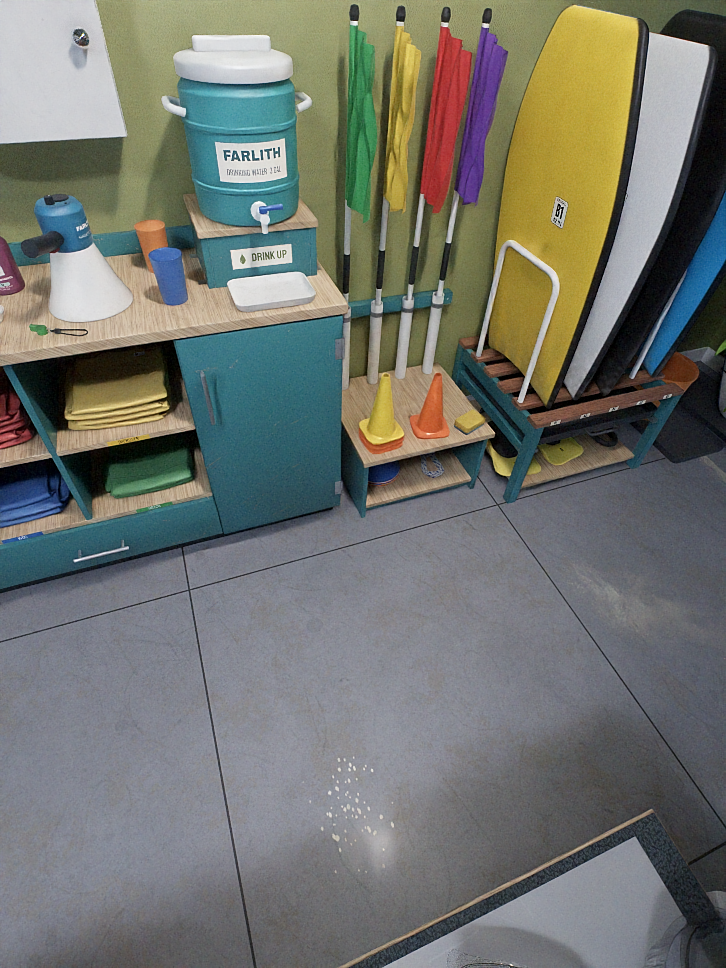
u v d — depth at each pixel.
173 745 1.435
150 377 1.476
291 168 1.257
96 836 1.282
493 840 1.315
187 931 1.168
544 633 1.720
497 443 2.202
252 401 1.466
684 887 0.618
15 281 1.298
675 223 1.507
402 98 1.320
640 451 2.209
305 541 1.934
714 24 1.316
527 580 1.860
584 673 1.631
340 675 1.593
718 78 1.322
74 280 1.192
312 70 1.357
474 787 1.397
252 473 1.663
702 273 1.725
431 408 1.822
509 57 1.500
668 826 1.351
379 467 2.055
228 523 1.790
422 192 1.601
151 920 1.178
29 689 1.520
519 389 1.957
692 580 1.890
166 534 1.720
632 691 1.597
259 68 1.069
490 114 1.388
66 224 1.122
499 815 1.354
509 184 1.663
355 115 1.342
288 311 1.311
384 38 1.363
